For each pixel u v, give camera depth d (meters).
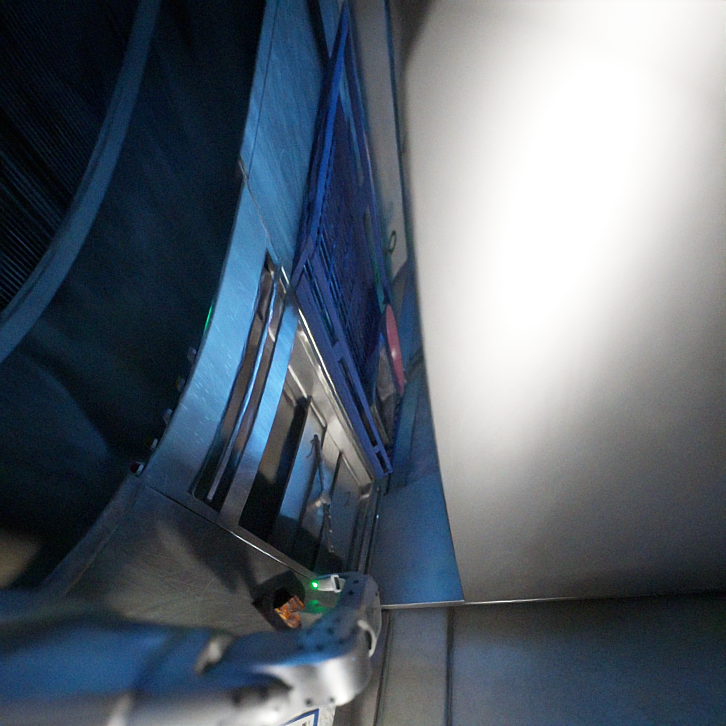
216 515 0.394
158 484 0.337
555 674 0.514
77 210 0.916
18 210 0.897
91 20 1.046
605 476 0.224
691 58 0.111
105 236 0.946
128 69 1.099
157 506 0.332
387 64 1.134
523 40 0.108
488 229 0.127
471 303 0.141
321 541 0.756
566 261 0.133
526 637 0.567
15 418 0.739
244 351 0.487
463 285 0.137
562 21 0.106
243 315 0.477
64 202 0.971
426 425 1.122
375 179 1.250
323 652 0.103
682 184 0.124
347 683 0.112
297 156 0.649
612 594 0.458
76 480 0.787
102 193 0.966
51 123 0.923
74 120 0.961
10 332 0.764
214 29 1.404
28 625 0.073
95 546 0.284
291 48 0.662
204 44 1.353
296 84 0.666
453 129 0.115
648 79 0.112
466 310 0.143
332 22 0.802
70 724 0.071
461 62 0.109
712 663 0.427
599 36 0.108
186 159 1.204
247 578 0.434
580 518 0.272
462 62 0.109
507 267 0.133
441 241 0.129
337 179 0.772
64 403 0.798
